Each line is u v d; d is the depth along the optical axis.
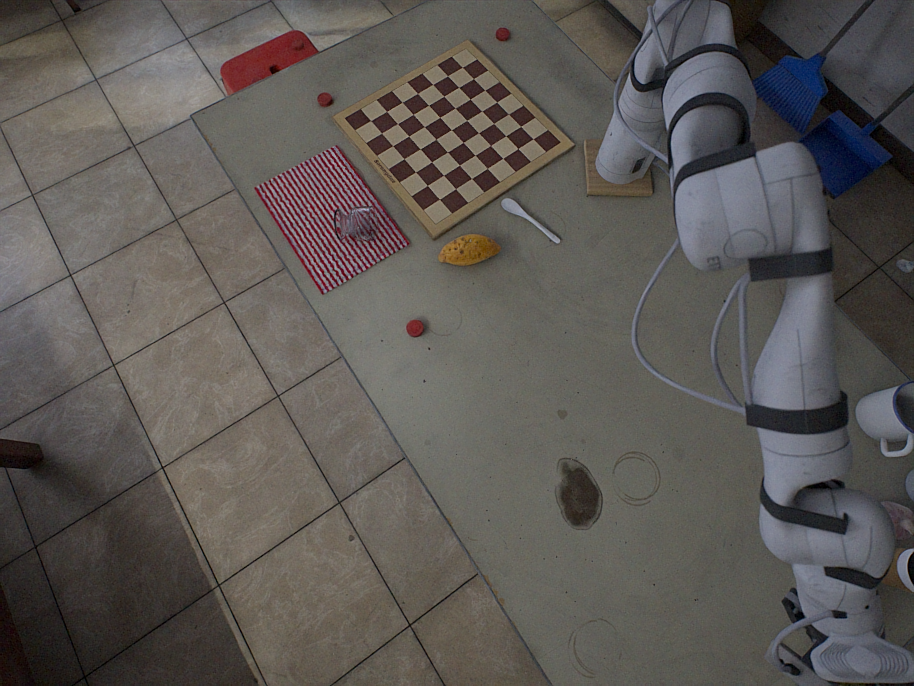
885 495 0.780
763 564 0.746
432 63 1.046
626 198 0.953
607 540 0.755
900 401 0.816
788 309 0.423
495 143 0.980
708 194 0.405
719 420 0.816
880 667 0.484
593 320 0.871
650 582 0.737
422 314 0.872
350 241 0.914
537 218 0.937
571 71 1.055
